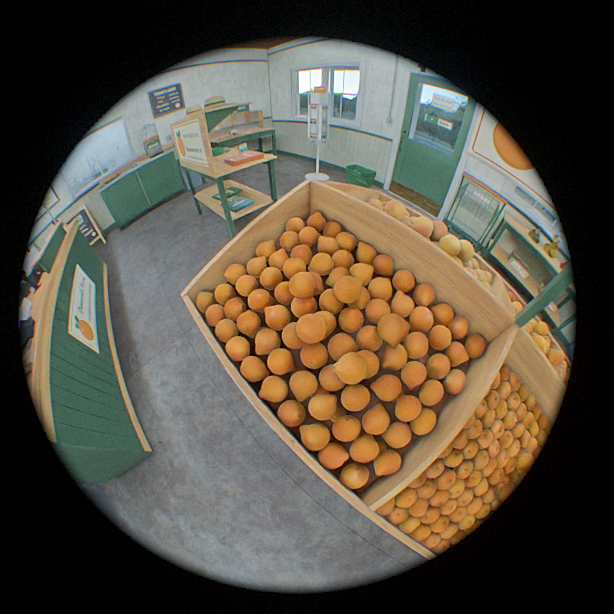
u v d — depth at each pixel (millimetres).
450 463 327
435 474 325
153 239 2195
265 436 1093
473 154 225
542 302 241
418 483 325
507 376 371
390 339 456
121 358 1329
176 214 2495
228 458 1006
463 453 333
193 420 1123
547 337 506
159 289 1714
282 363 514
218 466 972
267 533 730
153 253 2028
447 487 294
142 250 2091
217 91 2028
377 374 521
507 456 268
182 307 1593
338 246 673
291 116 2839
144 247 2122
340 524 760
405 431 395
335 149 2856
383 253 638
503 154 169
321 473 373
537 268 1323
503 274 1830
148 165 2066
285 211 709
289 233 694
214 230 2156
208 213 2396
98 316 1220
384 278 576
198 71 1477
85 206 1763
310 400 494
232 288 679
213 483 905
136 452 772
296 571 553
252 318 586
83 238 1348
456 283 466
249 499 864
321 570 553
